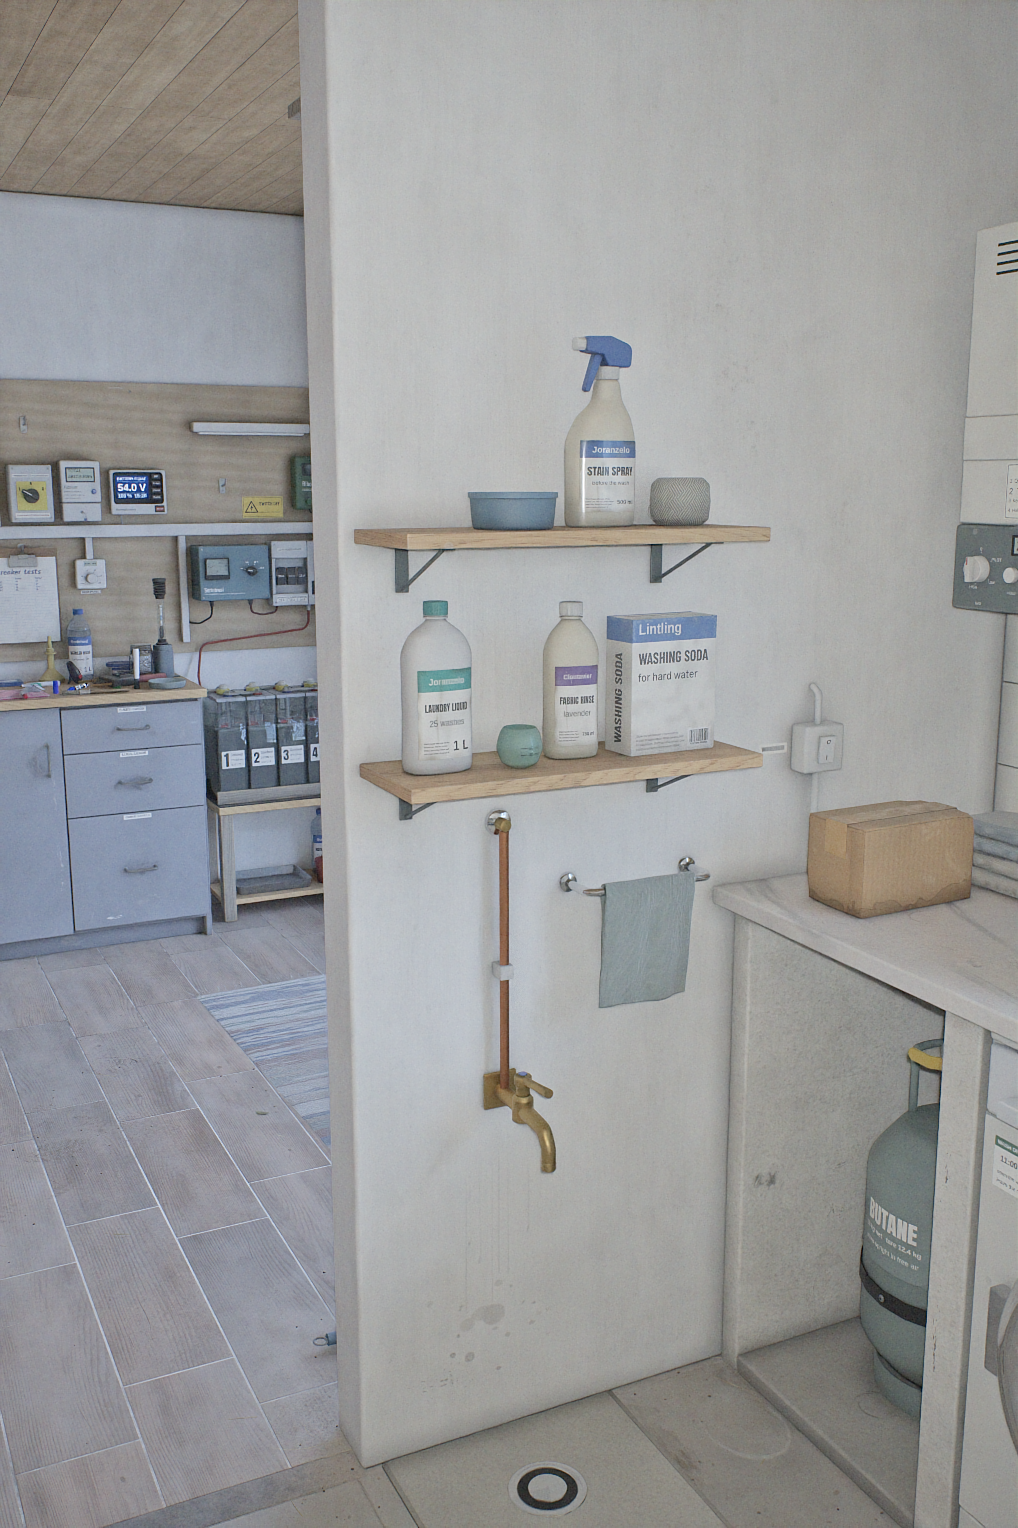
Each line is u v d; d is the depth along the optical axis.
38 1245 2.917
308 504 5.124
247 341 5.011
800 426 2.269
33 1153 3.316
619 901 2.177
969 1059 1.907
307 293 1.991
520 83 1.962
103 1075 3.749
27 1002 4.273
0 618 4.769
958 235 2.340
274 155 4.094
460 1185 2.237
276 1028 4.064
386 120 1.889
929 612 2.455
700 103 2.089
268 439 5.093
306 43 1.905
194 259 4.882
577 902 2.241
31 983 4.434
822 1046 2.456
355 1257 2.188
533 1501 2.177
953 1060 1.935
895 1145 2.311
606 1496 2.189
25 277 4.657
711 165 2.116
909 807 2.282
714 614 2.259
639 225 2.081
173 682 4.687
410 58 1.889
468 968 2.174
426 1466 2.255
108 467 4.867
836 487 2.321
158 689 4.688
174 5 2.798
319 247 1.930
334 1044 2.187
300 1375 2.493
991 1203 1.898
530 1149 2.284
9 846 4.534
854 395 2.305
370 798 2.052
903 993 2.519
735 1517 2.151
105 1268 2.832
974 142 2.321
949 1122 1.953
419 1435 2.287
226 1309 2.692
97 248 4.739
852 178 2.229
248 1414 2.389
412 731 1.932
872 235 2.265
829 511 2.323
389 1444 2.264
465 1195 2.245
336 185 1.875
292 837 5.415
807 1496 2.196
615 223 2.063
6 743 4.474
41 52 3.105
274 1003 4.255
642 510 2.168
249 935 4.899
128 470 4.870
